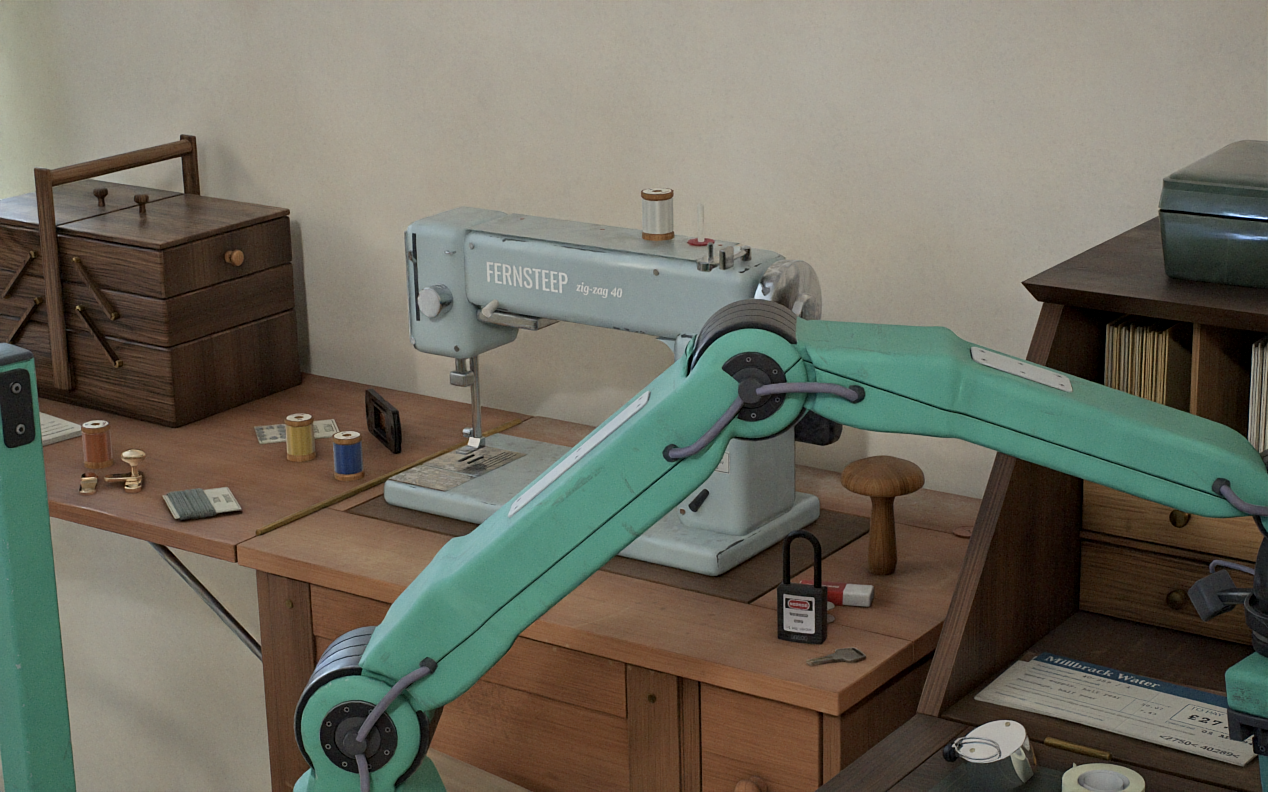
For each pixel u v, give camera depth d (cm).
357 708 154.3
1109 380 193.4
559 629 197.5
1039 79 212.3
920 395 146.1
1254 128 202.2
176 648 297.5
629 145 239.4
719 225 235.6
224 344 255.1
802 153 228.1
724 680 188.9
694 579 206.2
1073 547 196.0
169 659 298.8
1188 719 177.1
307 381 266.7
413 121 254.6
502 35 245.0
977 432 146.9
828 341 147.8
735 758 191.9
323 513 224.6
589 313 212.2
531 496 152.8
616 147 240.4
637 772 198.0
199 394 253.2
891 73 220.6
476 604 151.9
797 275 203.3
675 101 234.9
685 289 205.6
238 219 255.5
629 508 149.3
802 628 191.9
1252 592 153.9
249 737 293.9
